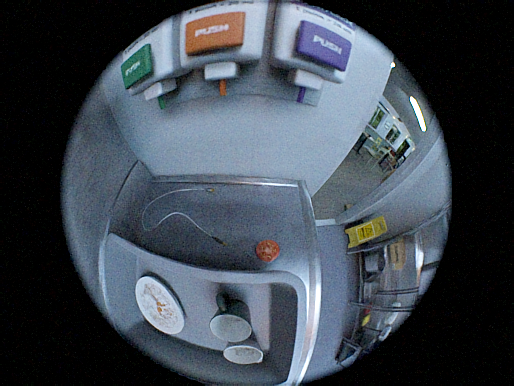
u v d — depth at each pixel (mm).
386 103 1046
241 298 195
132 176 240
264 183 374
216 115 207
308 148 287
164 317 98
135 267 161
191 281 201
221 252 259
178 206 313
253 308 181
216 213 316
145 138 211
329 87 128
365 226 898
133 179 247
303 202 351
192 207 317
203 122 218
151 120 171
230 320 149
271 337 118
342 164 1980
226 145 286
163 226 271
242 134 258
